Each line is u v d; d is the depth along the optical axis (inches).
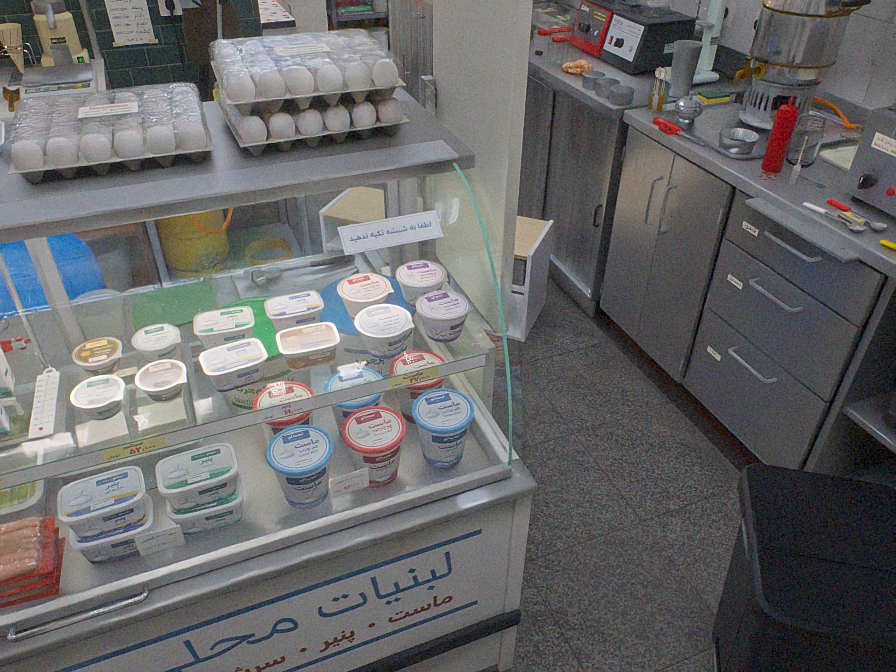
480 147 49.61
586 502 86.40
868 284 66.40
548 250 113.45
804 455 79.06
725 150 82.31
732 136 85.20
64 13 103.22
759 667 56.43
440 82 53.87
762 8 83.11
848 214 69.46
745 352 83.75
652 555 80.32
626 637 72.35
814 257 70.57
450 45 50.58
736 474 90.17
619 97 95.60
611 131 100.42
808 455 80.71
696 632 72.84
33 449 51.68
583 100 101.48
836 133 88.04
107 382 42.49
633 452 93.13
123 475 46.32
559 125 113.22
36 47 109.41
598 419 98.13
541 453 92.95
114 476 46.24
